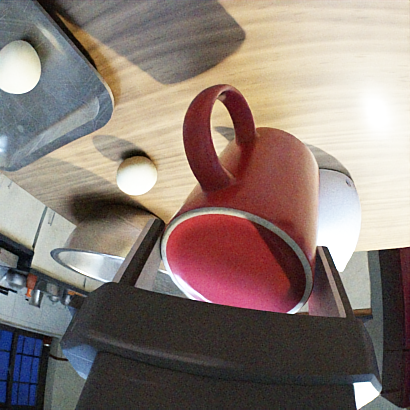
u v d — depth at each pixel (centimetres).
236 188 11.7
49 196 43.4
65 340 7.3
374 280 208.6
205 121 10.9
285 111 22.6
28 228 140.5
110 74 20.6
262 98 21.7
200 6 14.9
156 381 6.2
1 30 14.9
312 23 14.8
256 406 5.8
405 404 106.8
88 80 18.4
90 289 187.3
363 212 36.2
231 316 7.9
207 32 16.7
